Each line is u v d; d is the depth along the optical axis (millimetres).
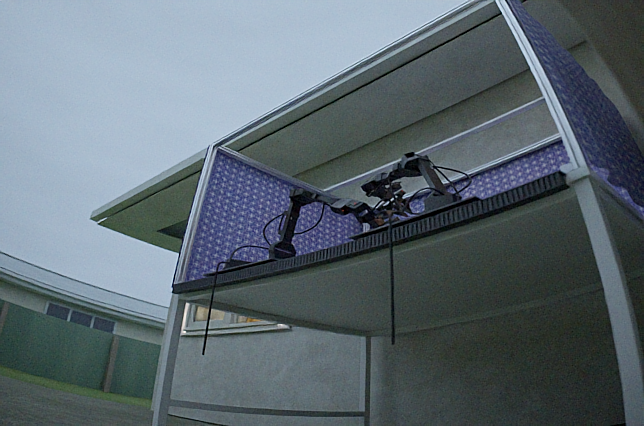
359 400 1801
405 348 2023
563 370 1430
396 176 1700
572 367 1416
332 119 3236
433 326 1922
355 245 1196
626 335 608
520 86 2804
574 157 964
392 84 2963
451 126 2997
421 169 1529
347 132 3341
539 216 1053
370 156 3346
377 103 3101
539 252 1246
